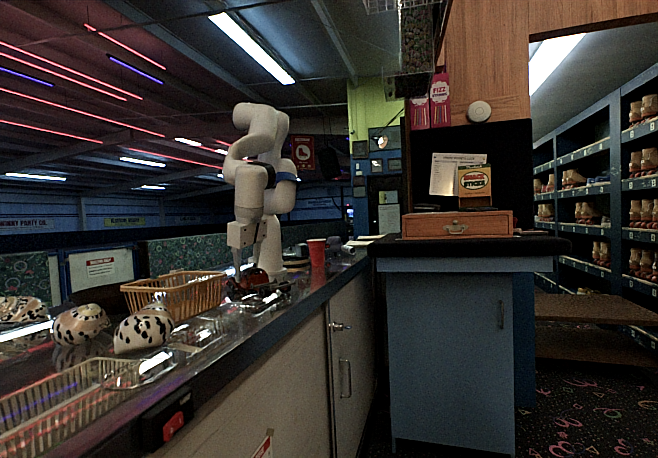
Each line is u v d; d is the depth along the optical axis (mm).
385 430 1612
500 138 1616
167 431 322
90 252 4428
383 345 1961
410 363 1390
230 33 4790
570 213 3611
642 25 1998
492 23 1683
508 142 1606
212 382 427
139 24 4394
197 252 6250
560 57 2245
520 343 1734
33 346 3008
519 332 1732
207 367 417
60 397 589
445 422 1361
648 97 2180
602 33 2077
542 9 1616
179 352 2337
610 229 2600
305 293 831
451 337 1335
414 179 1748
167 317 504
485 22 1692
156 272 5278
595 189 2810
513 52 1664
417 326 1372
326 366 974
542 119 4045
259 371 596
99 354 1716
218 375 439
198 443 434
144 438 318
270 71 6100
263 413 604
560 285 3680
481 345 1303
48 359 2690
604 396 1806
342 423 1061
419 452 1450
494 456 1379
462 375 1331
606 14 1542
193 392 392
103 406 550
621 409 1685
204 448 445
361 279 1432
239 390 531
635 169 2330
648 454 1366
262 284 823
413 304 1372
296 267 2170
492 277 1277
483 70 1709
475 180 1500
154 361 2199
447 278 1326
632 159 2346
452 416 1351
